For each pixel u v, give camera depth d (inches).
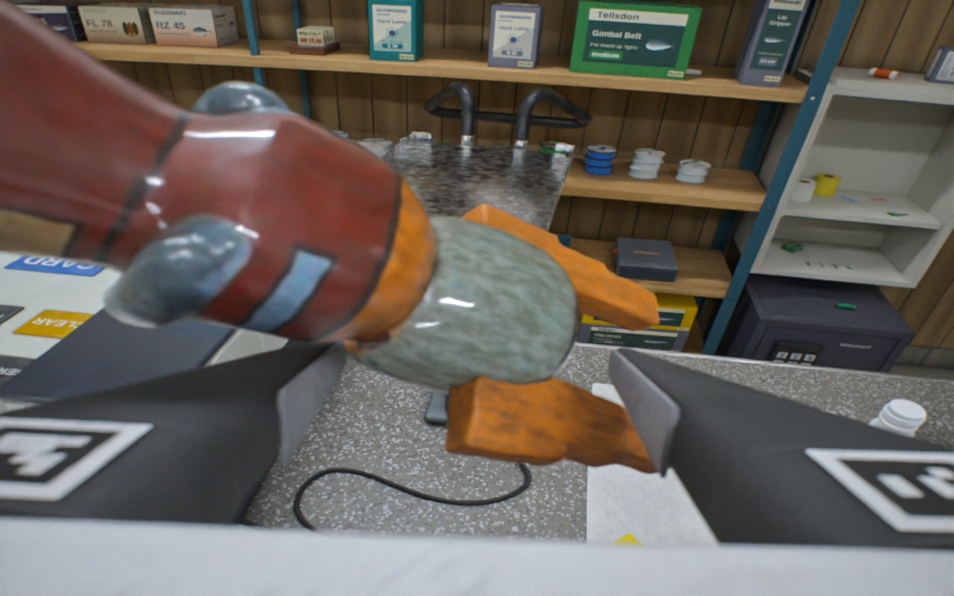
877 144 64.17
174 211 3.36
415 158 49.29
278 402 3.73
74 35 60.07
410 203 4.26
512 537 17.83
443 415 21.67
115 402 3.23
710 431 3.40
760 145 65.78
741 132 65.64
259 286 3.45
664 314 70.63
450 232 4.74
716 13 58.32
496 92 66.30
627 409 4.74
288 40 65.34
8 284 18.77
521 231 5.84
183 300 3.40
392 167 4.32
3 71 2.93
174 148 3.47
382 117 69.84
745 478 2.87
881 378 25.26
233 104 3.98
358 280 3.70
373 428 21.57
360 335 4.34
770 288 69.28
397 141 71.56
